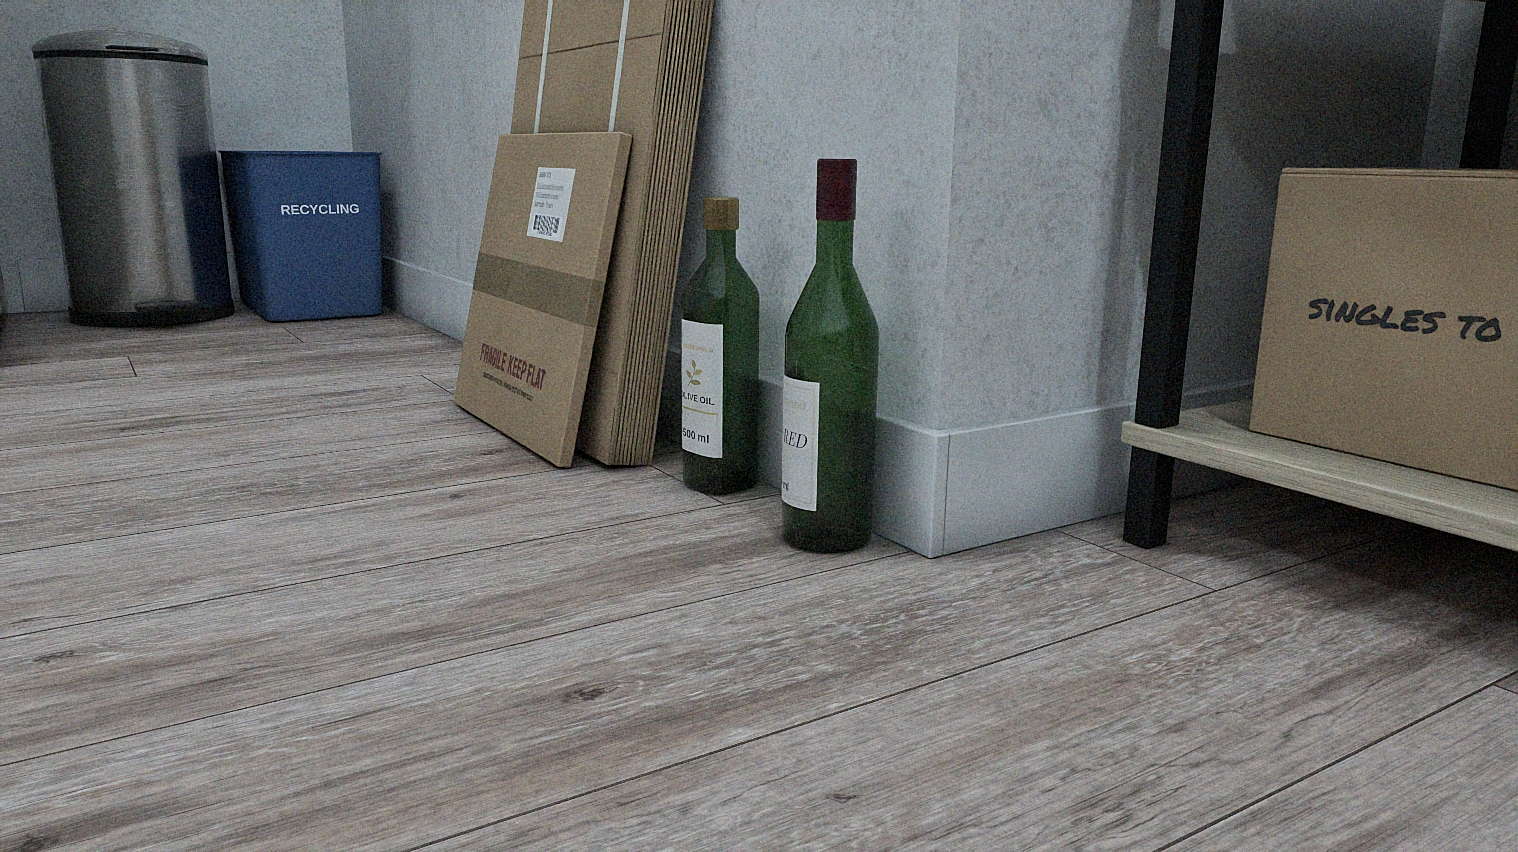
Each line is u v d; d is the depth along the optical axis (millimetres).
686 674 660
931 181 818
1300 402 811
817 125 929
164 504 963
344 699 625
